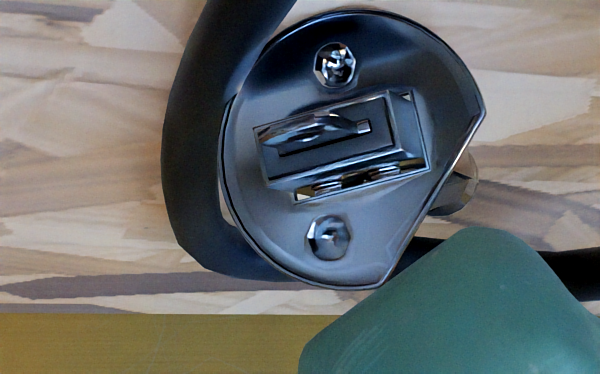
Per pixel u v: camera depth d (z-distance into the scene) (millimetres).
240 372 210
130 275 177
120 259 170
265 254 116
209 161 131
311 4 116
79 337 202
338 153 107
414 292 70
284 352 214
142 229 161
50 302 183
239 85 117
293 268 116
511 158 153
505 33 125
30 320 201
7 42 116
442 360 66
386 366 67
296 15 117
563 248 186
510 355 65
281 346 214
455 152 112
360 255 114
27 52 118
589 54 131
